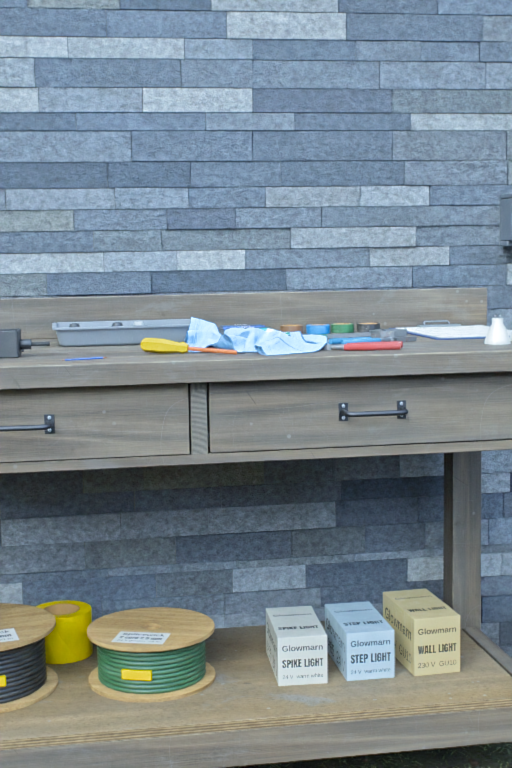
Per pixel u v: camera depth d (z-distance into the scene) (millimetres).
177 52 2685
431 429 2208
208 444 2163
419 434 2205
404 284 2839
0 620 2413
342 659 2433
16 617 2431
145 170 2700
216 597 2851
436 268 2848
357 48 2754
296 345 2211
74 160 2679
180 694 2325
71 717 2240
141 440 2119
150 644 2313
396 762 2483
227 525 2834
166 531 2809
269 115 2733
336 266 2805
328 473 2862
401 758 2492
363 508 2888
